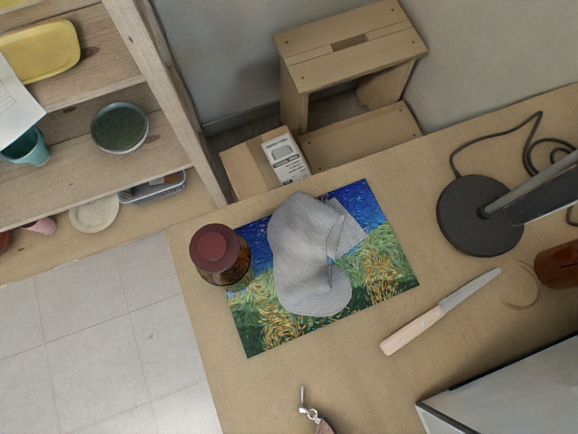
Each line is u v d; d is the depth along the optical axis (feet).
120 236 4.132
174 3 3.039
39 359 4.143
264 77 4.326
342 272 1.758
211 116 4.649
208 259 1.271
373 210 1.858
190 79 3.917
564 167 1.257
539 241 1.808
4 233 4.124
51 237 4.142
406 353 1.661
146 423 3.926
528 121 2.001
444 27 3.253
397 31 3.526
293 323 1.697
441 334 1.683
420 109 4.087
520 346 1.660
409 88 4.153
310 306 1.712
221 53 3.737
